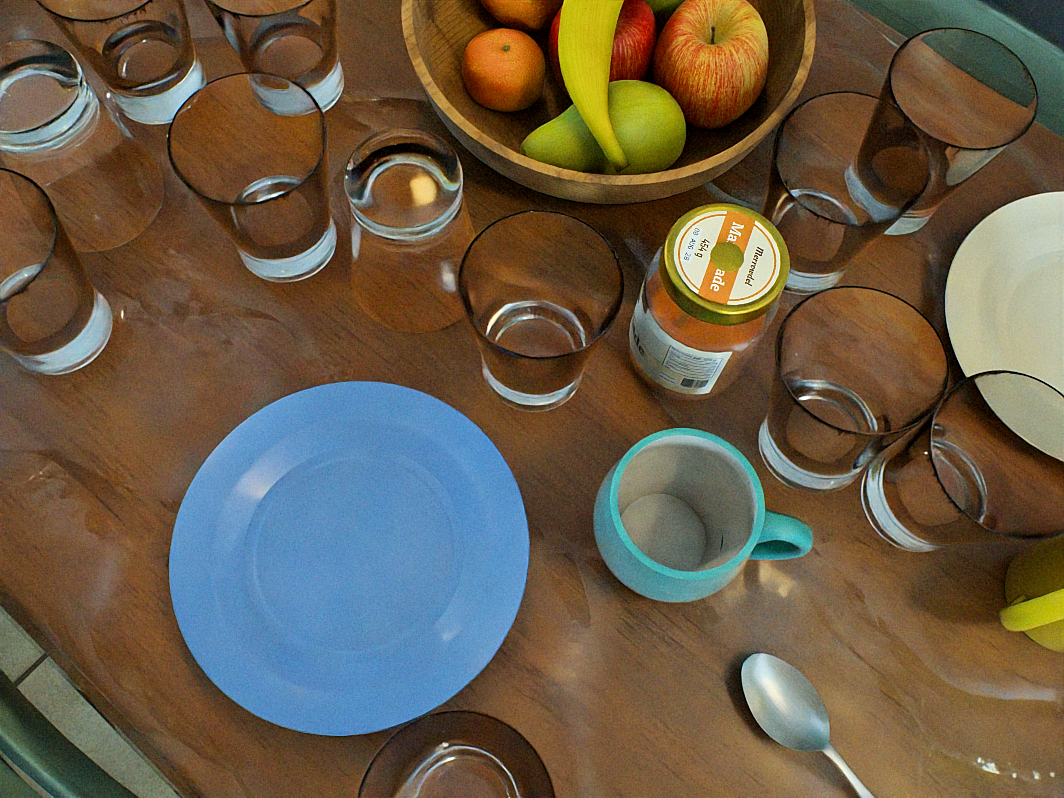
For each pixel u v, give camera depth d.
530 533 0.578
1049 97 0.794
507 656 0.552
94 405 0.598
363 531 0.568
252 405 0.601
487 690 0.545
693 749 0.537
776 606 0.567
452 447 0.578
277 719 0.516
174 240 0.640
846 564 0.577
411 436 0.583
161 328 0.617
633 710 0.543
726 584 0.515
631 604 0.564
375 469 0.582
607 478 0.520
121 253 0.636
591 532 0.579
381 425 0.584
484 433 0.578
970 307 0.621
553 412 0.605
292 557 0.562
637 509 0.578
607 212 0.659
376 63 0.697
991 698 0.552
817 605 0.568
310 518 0.570
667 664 0.553
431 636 0.544
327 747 0.531
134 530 0.570
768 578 0.572
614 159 0.590
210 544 0.553
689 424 0.606
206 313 0.622
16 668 1.255
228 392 0.603
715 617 0.563
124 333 0.615
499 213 0.656
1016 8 1.409
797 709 0.544
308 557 0.562
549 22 0.666
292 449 0.579
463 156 0.671
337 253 0.641
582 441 0.599
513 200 0.660
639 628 0.560
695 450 0.540
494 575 0.550
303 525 0.569
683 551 0.570
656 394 0.612
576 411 0.606
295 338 0.618
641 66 0.640
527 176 0.599
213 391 0.603
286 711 0.519
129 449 0.588
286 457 0.578
